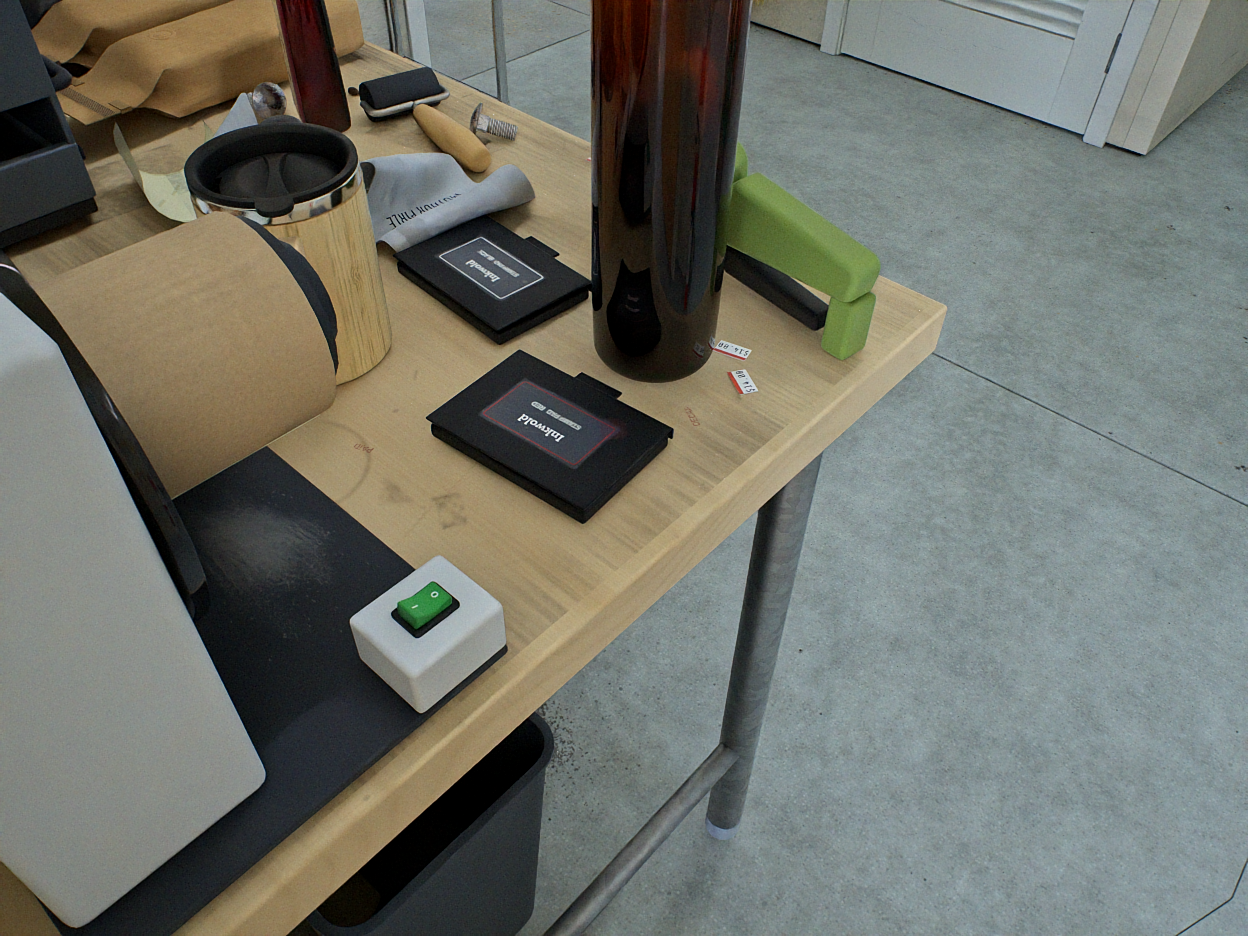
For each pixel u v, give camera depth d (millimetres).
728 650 1356
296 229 500
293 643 431
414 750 409
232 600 447
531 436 526
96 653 285
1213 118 2609
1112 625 1404
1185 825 1192
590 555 487
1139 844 1173
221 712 340
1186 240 2163
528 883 1006
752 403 573
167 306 319
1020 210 2237
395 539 491
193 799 352
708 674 1327
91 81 787
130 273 322
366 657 415
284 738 398
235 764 360
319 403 367
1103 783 1228
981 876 1140
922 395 1759
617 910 1102
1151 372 1824
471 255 650
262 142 545
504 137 793
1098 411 1740
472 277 632
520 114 833
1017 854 1160
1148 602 1436
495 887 929
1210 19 2245
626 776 1218
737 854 1151
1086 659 1361
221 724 343
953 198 2267
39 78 618
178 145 778
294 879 373
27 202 648
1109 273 2060
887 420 1708
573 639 458
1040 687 1327
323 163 537
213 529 477
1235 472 1638
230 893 366
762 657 894
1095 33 2355
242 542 472
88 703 292
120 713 304
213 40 795
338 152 539
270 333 336
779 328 626
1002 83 2568
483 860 861
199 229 343
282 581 455
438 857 778
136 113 815
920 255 2090
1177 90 2341
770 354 607
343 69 888
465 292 620
